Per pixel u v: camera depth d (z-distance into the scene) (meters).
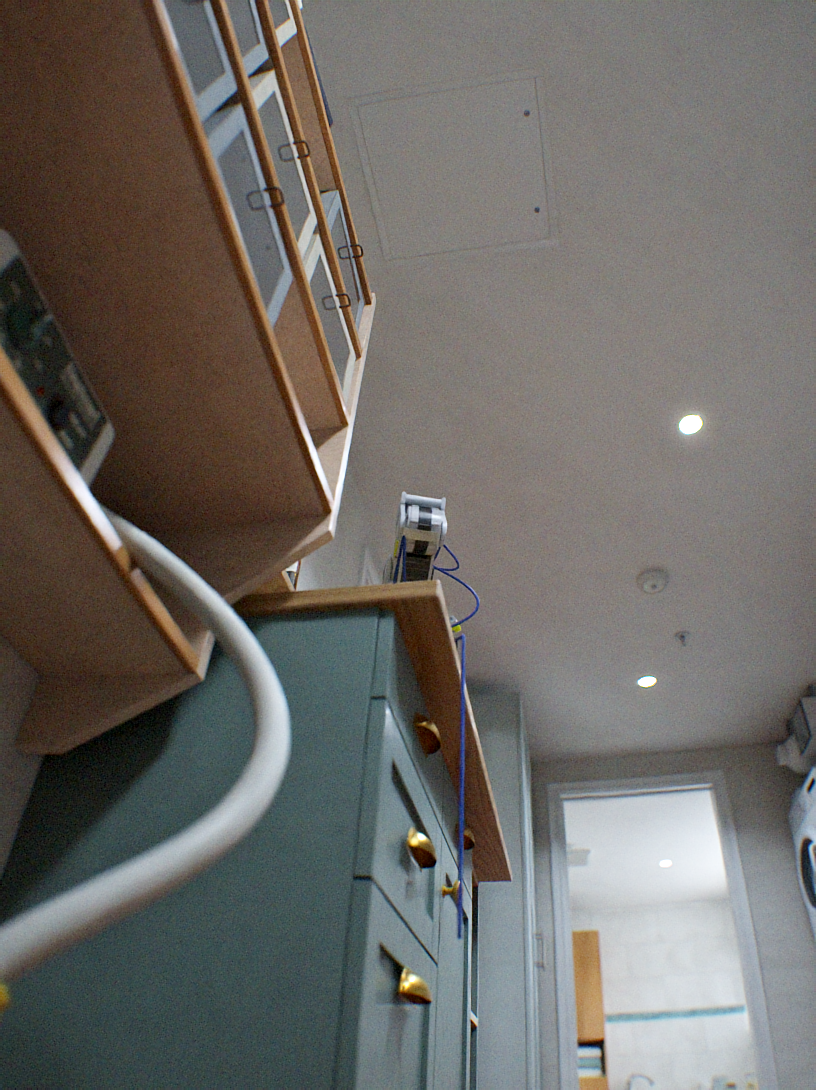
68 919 0.386
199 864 0.462
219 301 0.779
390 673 0.890
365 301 1.410
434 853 0.909
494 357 2.286
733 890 3.466
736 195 1.854
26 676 0.865
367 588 0.962
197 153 0.660
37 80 0.605
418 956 0.879
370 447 2.573
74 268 0.751
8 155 0.657
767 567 2.924
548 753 4.133
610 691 3.634
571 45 1.614
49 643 0.831
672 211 1.905
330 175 1.230
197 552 1.001
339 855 0.726
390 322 2.213
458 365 2.314
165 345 0.821
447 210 1.946
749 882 3.475
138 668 0.857
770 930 3.283
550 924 3.542
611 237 1.975
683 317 2.140
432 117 1.763
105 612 0.778
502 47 1.629
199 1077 0.587
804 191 1.823
